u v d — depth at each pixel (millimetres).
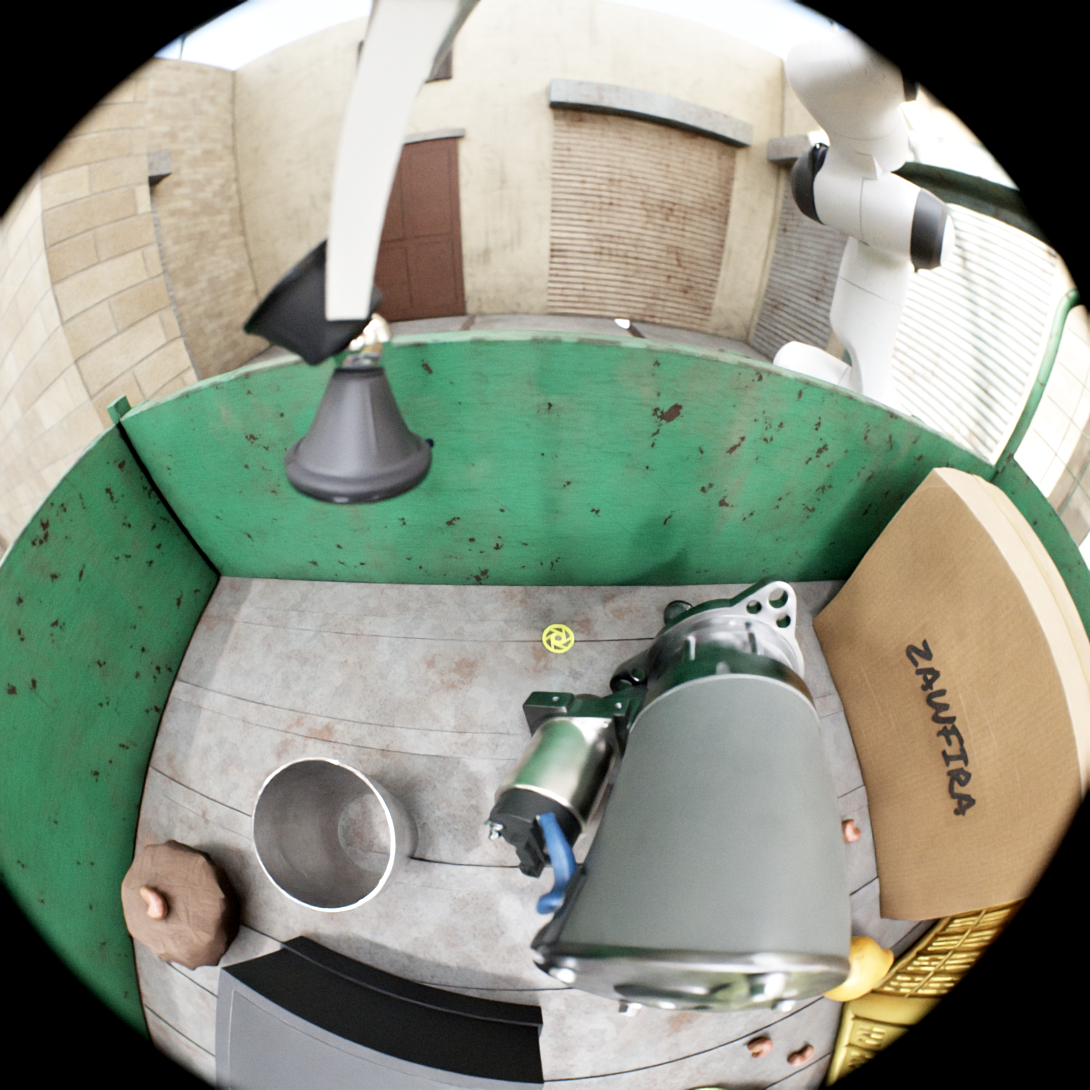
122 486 227
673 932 59
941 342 988
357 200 58
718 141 1698
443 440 266
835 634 317
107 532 210
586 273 3171
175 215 1286
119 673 212
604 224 2720
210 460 264
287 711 296
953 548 157
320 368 214
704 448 265
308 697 312
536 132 1935
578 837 174
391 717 306
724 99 1222
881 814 178
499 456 278
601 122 1781
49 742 94
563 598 399
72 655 152
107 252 192
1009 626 90
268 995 59
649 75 1202
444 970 152
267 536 347
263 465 275
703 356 208
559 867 129
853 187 126
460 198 2520
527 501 313
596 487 300
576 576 394
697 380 222
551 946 76
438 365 220
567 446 270
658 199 2411
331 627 364
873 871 148
